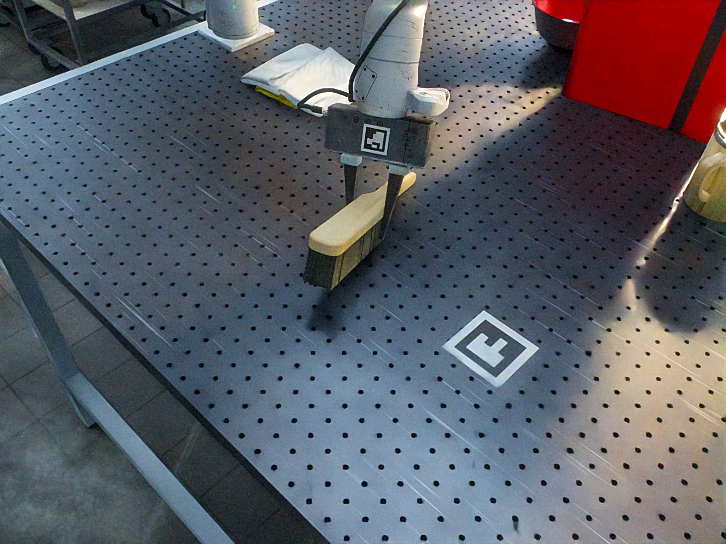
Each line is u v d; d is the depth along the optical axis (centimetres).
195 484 152.9
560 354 75.9
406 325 78.2
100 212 90.8
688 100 105.2
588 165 102.3
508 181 98.7
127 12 325.8
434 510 62.2
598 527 61.6
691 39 99.7
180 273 83.0
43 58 277.0
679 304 82.0
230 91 114.3
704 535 61.3
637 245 89.5
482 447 67.1
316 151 102.6
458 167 100.8
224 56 123.1
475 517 62.2
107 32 310.2
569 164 102.3
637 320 79.9
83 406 144.7
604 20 105.0
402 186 91.8
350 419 68.9
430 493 63.4
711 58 99.6
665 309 81.4
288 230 89.4
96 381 172.1
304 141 104.4
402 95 75.4
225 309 79.1
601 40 107.2
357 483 63.9
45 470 154.2
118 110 109.0
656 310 81.2
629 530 61.5
